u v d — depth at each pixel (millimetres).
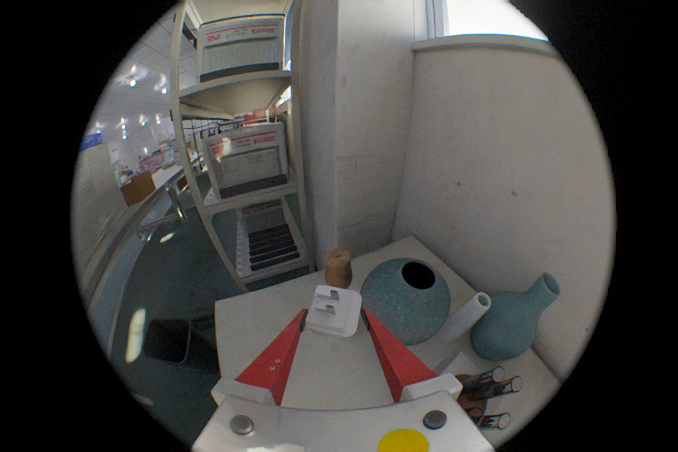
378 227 751
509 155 270
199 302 969
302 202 793
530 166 226
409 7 247
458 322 256
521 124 211
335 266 373
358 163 532
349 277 410
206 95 478
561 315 145
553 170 171
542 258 226
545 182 199
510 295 227
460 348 268
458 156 412
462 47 234
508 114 231
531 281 254
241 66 395
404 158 610
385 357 73
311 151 675
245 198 652
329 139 489
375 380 240
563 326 128
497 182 323
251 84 536
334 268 380
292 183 761
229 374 214
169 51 1156
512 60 142
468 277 463
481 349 221
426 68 372
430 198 557
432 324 233
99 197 380
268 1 294
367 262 512
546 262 214
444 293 266
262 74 423
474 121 325
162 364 448
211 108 731
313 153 658
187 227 1762
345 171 526
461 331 252
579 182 111
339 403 201
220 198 647
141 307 710
